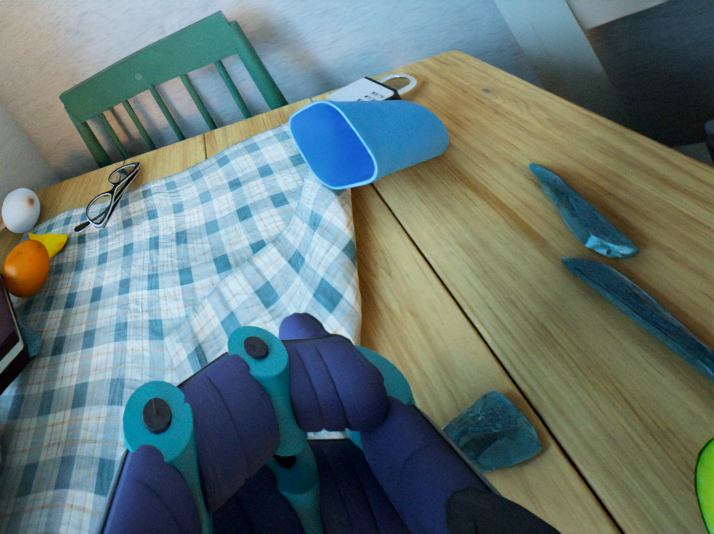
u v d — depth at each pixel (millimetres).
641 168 177
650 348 133
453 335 166
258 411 58
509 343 154
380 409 58
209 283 262
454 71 298
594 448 123
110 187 465
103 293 314
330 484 59
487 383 148
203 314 243
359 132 211
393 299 191
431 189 227
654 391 125
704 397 119
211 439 55
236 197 319
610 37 398
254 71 463
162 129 655
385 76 341
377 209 237
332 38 496
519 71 439
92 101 587
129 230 367
